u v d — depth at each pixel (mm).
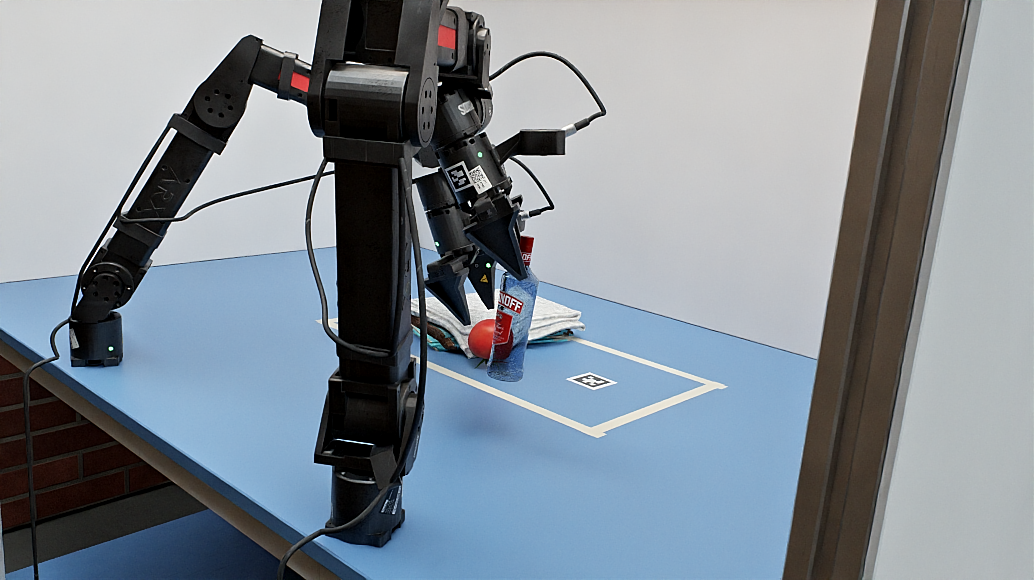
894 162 414
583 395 1171
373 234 710
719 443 1050
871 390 425
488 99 1000
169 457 945
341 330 746
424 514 834
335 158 686
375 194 697
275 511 819
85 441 2232
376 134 679
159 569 1620
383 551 767
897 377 417
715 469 979
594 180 1653
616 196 1624
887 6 398
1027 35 423
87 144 1523
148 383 1097
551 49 1682
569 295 1681
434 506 851
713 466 987
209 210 1712
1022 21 413
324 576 789
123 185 1583
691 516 870
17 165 1452
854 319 428
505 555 775
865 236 418
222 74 1074
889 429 423
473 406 1104
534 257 1777
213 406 1043
